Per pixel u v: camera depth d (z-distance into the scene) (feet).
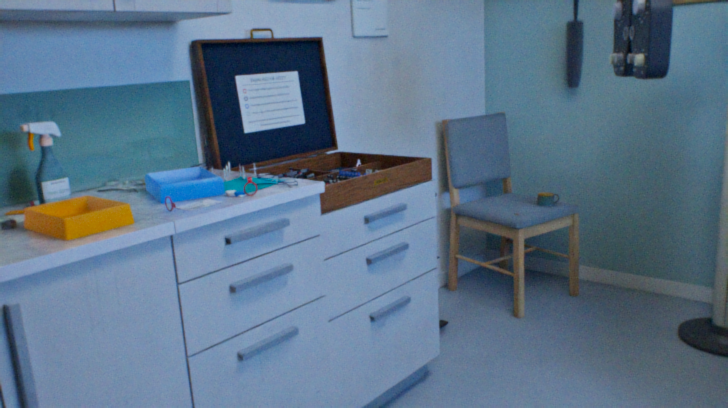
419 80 10.312
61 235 4.445
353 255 6.652
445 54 10.799
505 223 9.785
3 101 5.624
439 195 11.121
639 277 10.722
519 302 9.852
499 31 11.475
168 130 6.909
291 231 5.840
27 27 5.710
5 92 5.629
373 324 7.041
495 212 10.091
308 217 5.989
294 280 5.937
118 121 6.462
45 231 4.603
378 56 9.464
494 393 7.806
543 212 9.950
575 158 11.051
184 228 4.879
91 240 4.389
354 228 6.618
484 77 11.857
